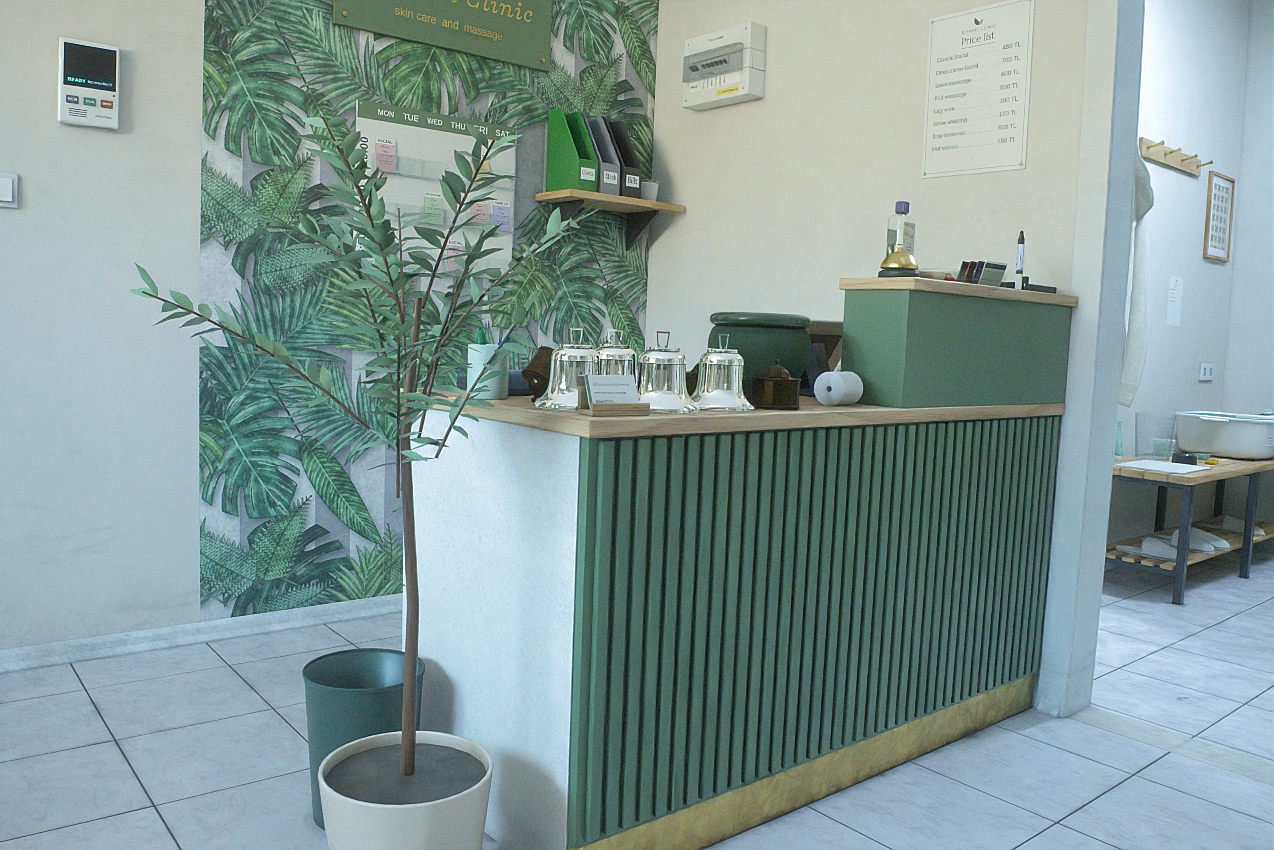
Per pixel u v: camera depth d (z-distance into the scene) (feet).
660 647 5.025
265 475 8.721
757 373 5.936
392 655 5.882
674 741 5.129
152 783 5.837
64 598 7.754
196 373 8.261
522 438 5.046
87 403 7.739
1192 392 14.075
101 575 7.920
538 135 10.204
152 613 8.205
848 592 5.942
